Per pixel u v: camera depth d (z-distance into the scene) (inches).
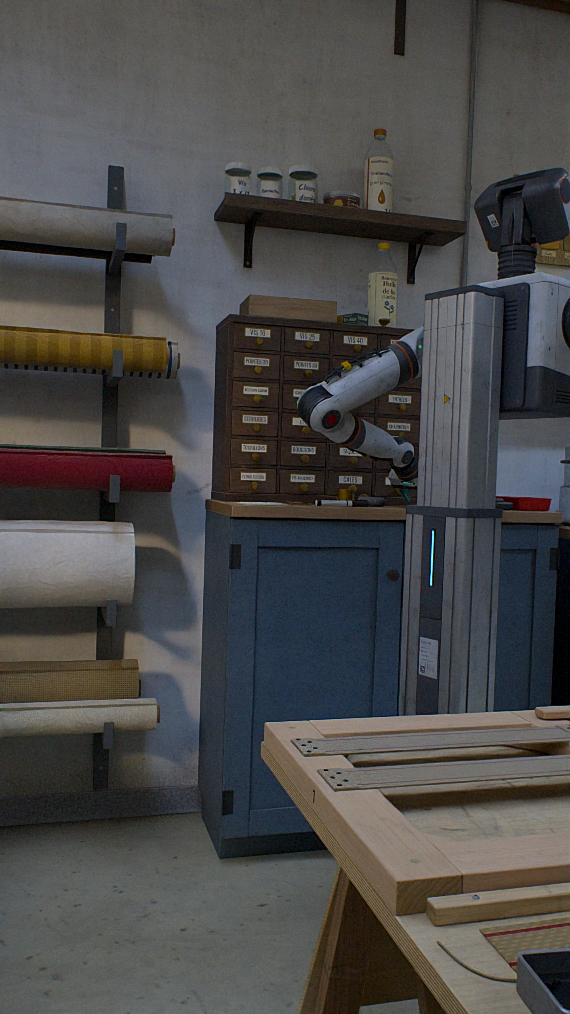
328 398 74.04
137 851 86.43
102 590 83.19
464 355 64.74
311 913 75.32
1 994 62.32
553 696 98.14
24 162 89.19
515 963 24.89
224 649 83.12
